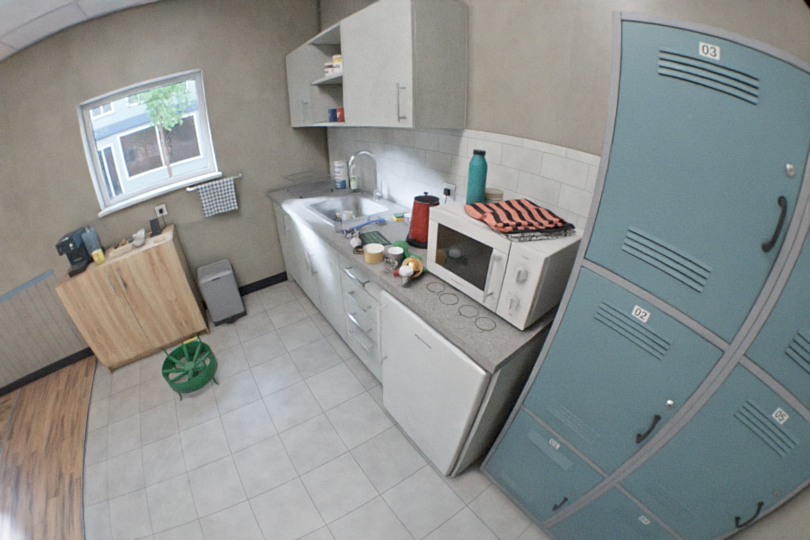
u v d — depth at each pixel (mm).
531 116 943
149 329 1892
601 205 522
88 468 1136
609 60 586
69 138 1200
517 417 976
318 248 1782
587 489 739
